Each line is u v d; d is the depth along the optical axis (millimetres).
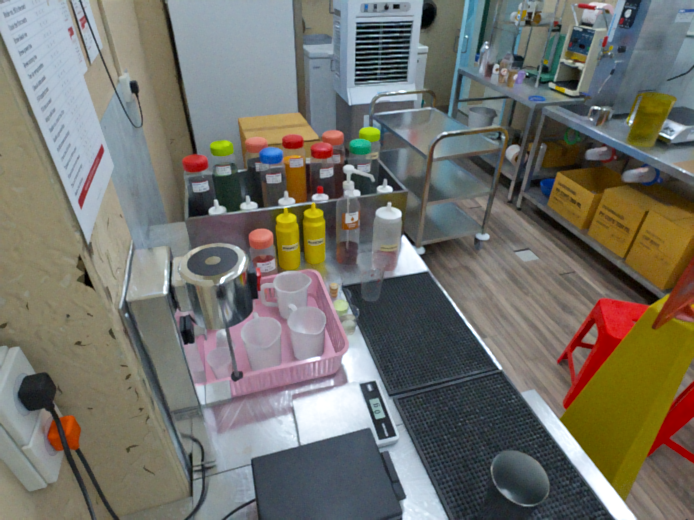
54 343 561
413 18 3519
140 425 695
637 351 1002
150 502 823
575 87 3227
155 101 2464
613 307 1844
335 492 746
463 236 2813
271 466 782
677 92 2898
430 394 1038
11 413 489
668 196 2574
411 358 1128
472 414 1002
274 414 999
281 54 2514
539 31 3996
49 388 526
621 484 1210
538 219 3326
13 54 389
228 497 848
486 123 3976
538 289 2641
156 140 2247
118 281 617
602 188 3145
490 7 7358
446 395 1036
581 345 2105
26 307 520
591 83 2883
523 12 3484
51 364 578
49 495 612
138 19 2305
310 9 4597
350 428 944
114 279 599
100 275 542
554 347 2258
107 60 1425
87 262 514
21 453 519
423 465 904
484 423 980
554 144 3564
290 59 2544
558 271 2792
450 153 2439
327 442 821
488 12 7397
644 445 1147
